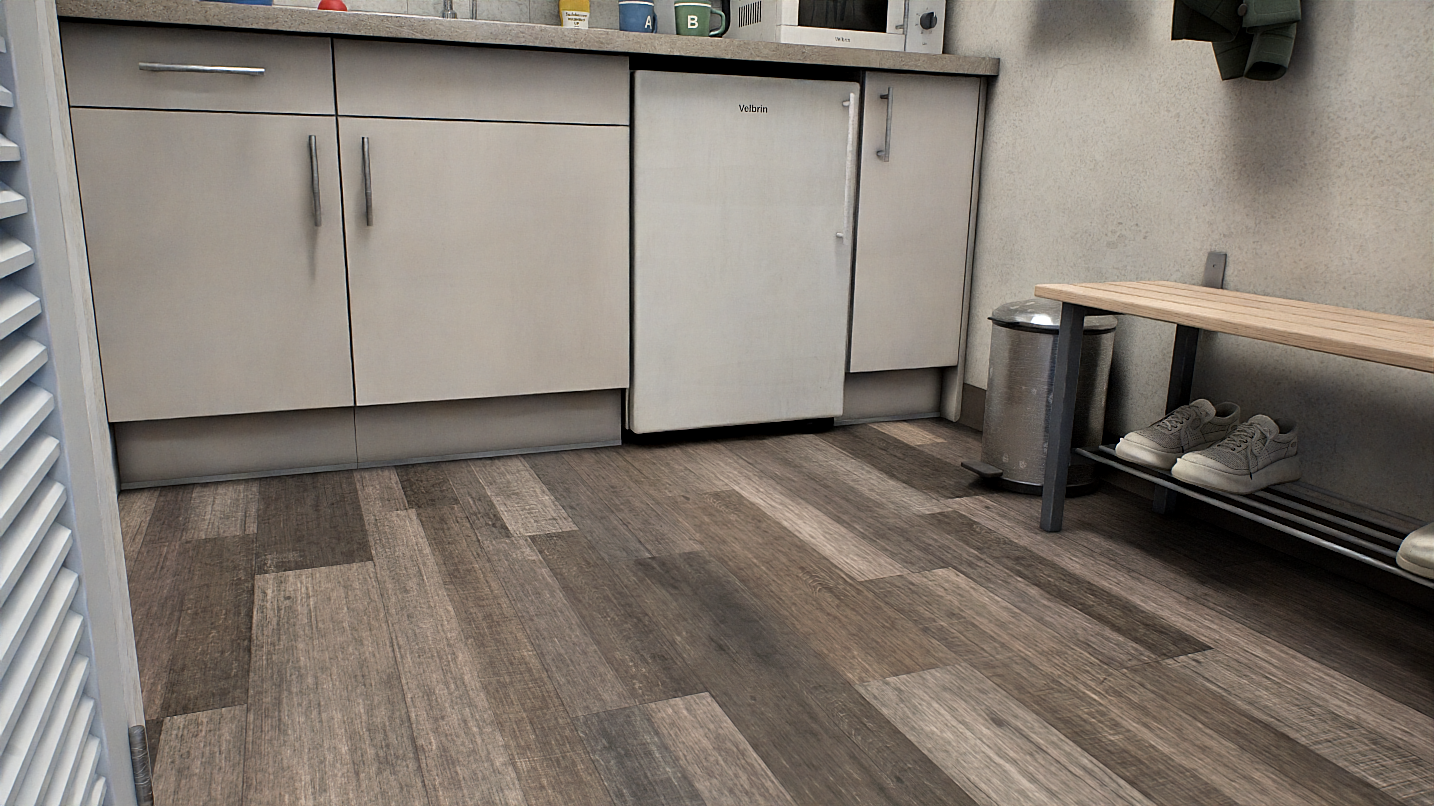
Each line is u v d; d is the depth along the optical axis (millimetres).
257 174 1920
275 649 1382
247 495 1993
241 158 1903
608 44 2077
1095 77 2165
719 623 1489
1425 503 1591
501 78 2050
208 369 1964
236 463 2083
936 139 2469
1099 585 1655
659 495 2048
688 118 2216
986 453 2175
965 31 2559
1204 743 1206
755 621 1498
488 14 2551
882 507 2006
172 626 1442
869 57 2308
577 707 1254
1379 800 1104
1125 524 1942
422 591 1575
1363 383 1670
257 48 1873
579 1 2542
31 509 512
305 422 2117
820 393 2504
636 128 2181
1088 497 2095
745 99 2256
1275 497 1614
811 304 2438
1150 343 2079
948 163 2498
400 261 2055
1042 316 2028
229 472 2082
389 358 2090
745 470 2225
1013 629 1491
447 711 1238
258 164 1917
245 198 1921
